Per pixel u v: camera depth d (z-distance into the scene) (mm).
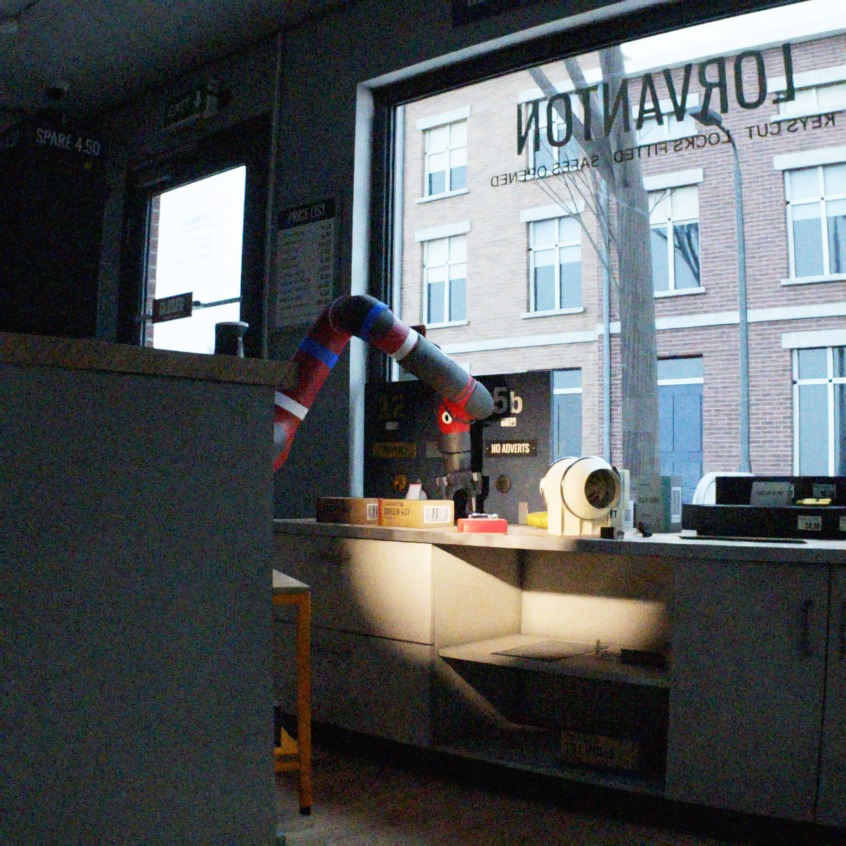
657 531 2457
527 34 2901
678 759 2041
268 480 1225
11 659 958
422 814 2236
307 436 3406
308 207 3447
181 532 1126
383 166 3346
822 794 1824
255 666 1200
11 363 970
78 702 1014
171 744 1102
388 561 2607
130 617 1070
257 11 3440
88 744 1020
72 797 999
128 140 4285
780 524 2199
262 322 3588
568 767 2283
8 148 1144
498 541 2362
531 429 2846
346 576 2705
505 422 2906
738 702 1961
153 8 3366
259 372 1212
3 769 941
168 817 1091
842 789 1798
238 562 1186
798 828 1899
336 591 2729
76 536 1023
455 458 2785
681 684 2049
